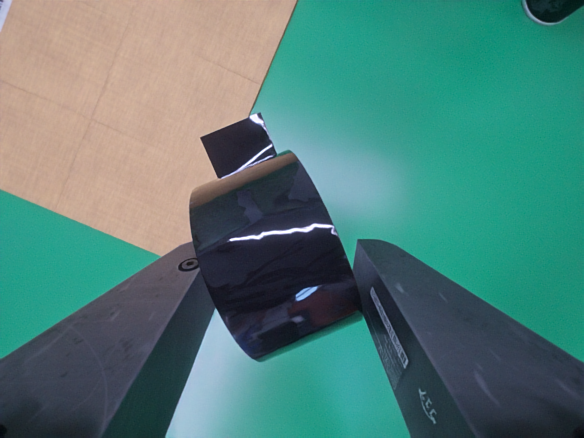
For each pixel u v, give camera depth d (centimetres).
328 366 18.0
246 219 7.8
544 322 18.4
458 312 5.9
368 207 17.4
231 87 16.1
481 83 17.1
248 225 7.7
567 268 18.2
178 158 16.3
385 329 6.8
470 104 17.1
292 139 16.9
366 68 16.7
